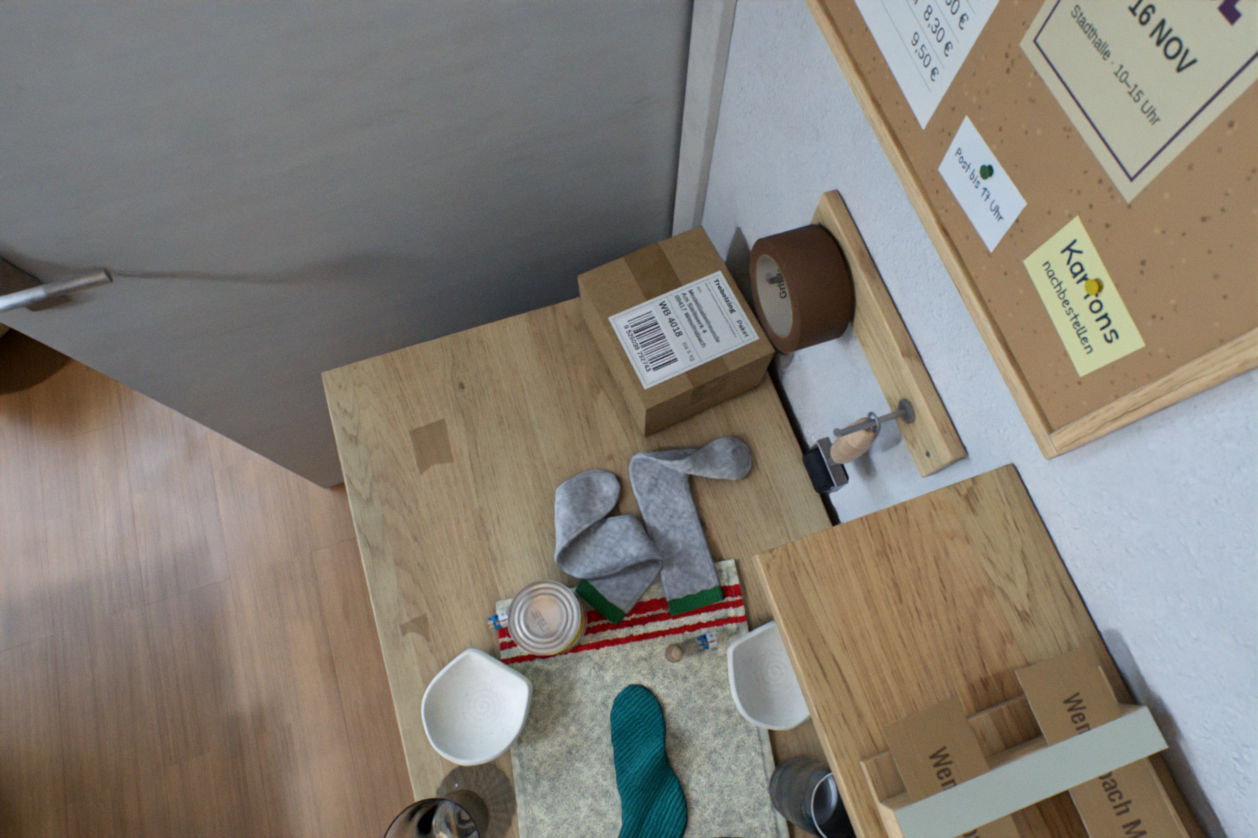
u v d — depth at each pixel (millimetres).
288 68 678
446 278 1095
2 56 584
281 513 1699
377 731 1561
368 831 1501
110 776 1515
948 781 398
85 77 619
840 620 455
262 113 712
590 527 850
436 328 1221
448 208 948
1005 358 442
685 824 755
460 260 1066
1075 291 375
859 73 506
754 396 918
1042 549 475
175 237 818
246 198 803
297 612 1631
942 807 394
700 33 780
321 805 1512
